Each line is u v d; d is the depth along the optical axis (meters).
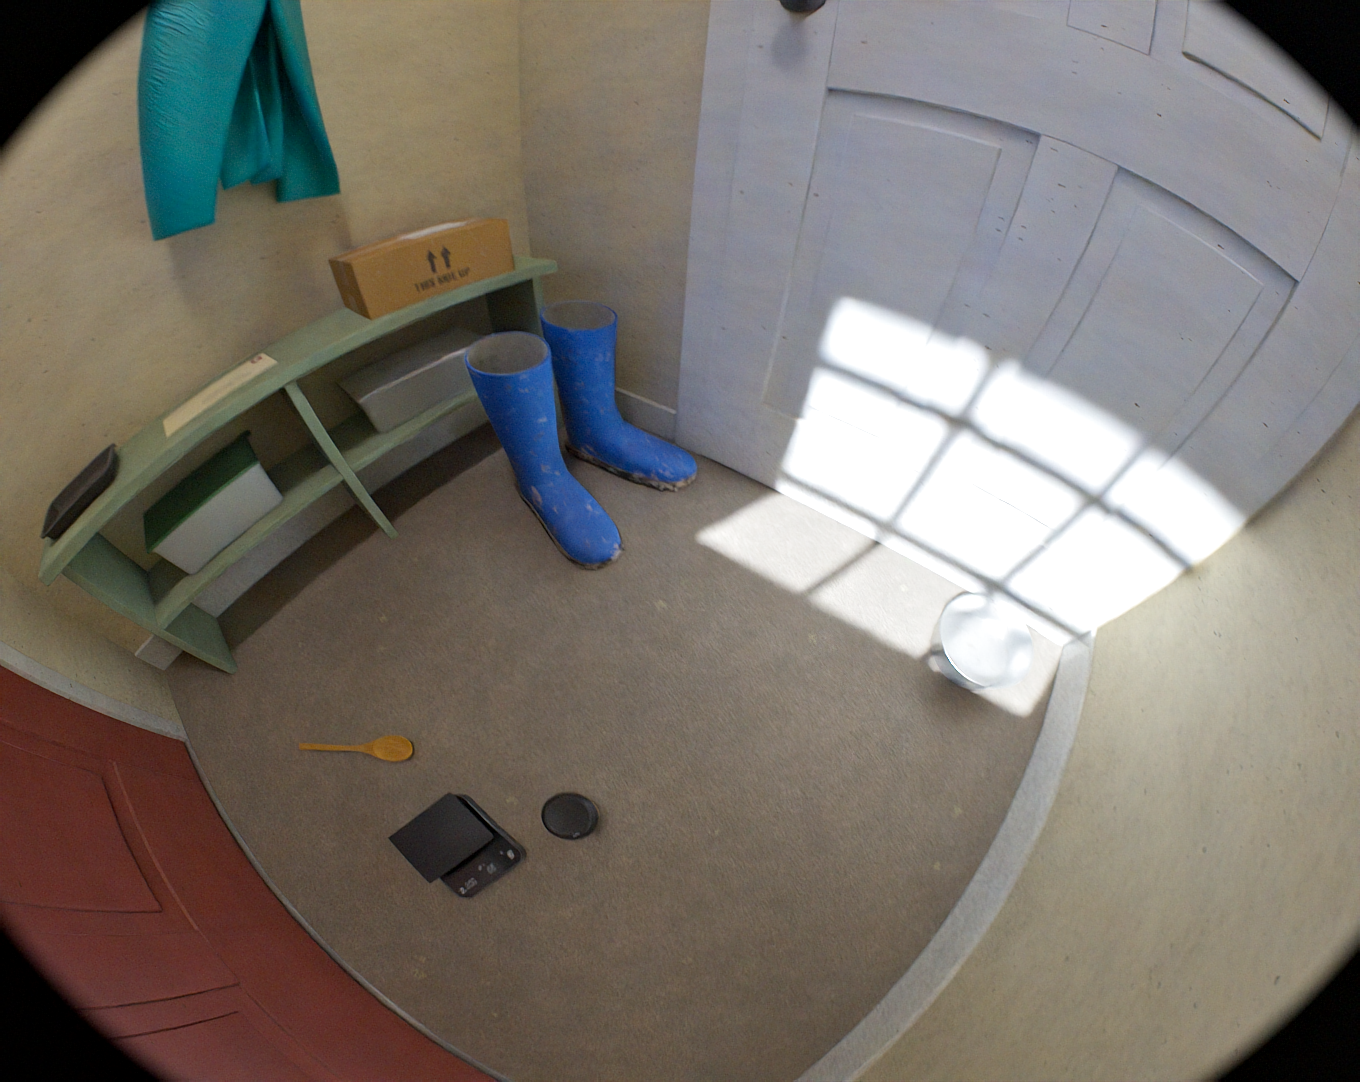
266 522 0.525
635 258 0.675
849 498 0.794
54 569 0.192
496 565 0.755
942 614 0.670
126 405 0.306
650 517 0.845
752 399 0.760
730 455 0.902
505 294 0.735
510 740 0.563
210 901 0.191
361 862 0.399
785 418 0.749
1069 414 0.438
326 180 0.334
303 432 0.638
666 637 0.690
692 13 0.236
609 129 0.469
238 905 0.227
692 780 0.547
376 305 0.486
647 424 0.999
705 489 0.901
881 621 0.725
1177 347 0.278
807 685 0.647
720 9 0.215
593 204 0.616
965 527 0.673
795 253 0.510
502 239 0.556
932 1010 0.230
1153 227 0.205
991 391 0.491
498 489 0.872
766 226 0.494
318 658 0.601
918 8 0.128
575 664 0.650
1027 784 0.507
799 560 0.800
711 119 0.387
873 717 0.614
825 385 0.655
